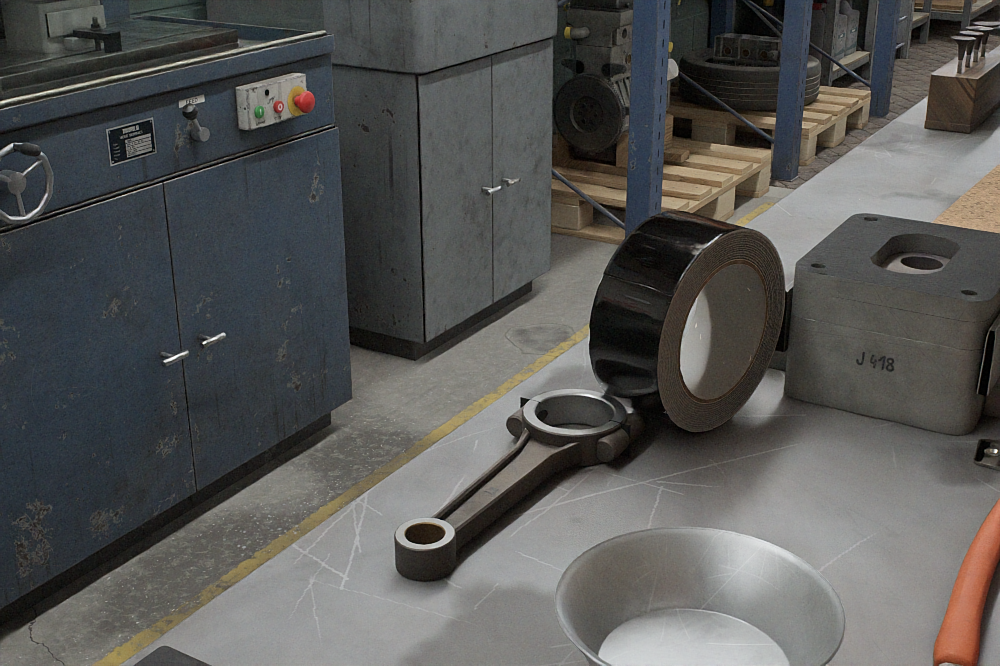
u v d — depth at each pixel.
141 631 2.013
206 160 2.165
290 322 2.438
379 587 0.556
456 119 2.874
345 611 0.539
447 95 2.823
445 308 2.995
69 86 1.891
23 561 1.977
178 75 2.056
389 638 0.522
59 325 1.948
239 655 0.511
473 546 0.587
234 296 2.284
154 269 2.099
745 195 4.306
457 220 2.963
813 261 0.720
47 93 1.856
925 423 0.696
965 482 0.642
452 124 2.864
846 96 5.218
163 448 2.202
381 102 2.789
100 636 2.000
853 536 0.594
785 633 0.496
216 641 0.520
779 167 4.483
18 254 1.855
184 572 2.171
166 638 0.521
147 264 2.083
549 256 3.401
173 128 2.084
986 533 0.570
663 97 3.385
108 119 1.961
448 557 0.561
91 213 1.959
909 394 0.695
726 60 5.061
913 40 7.331
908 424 0.702
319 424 2.665
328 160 2.440
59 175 1.901
